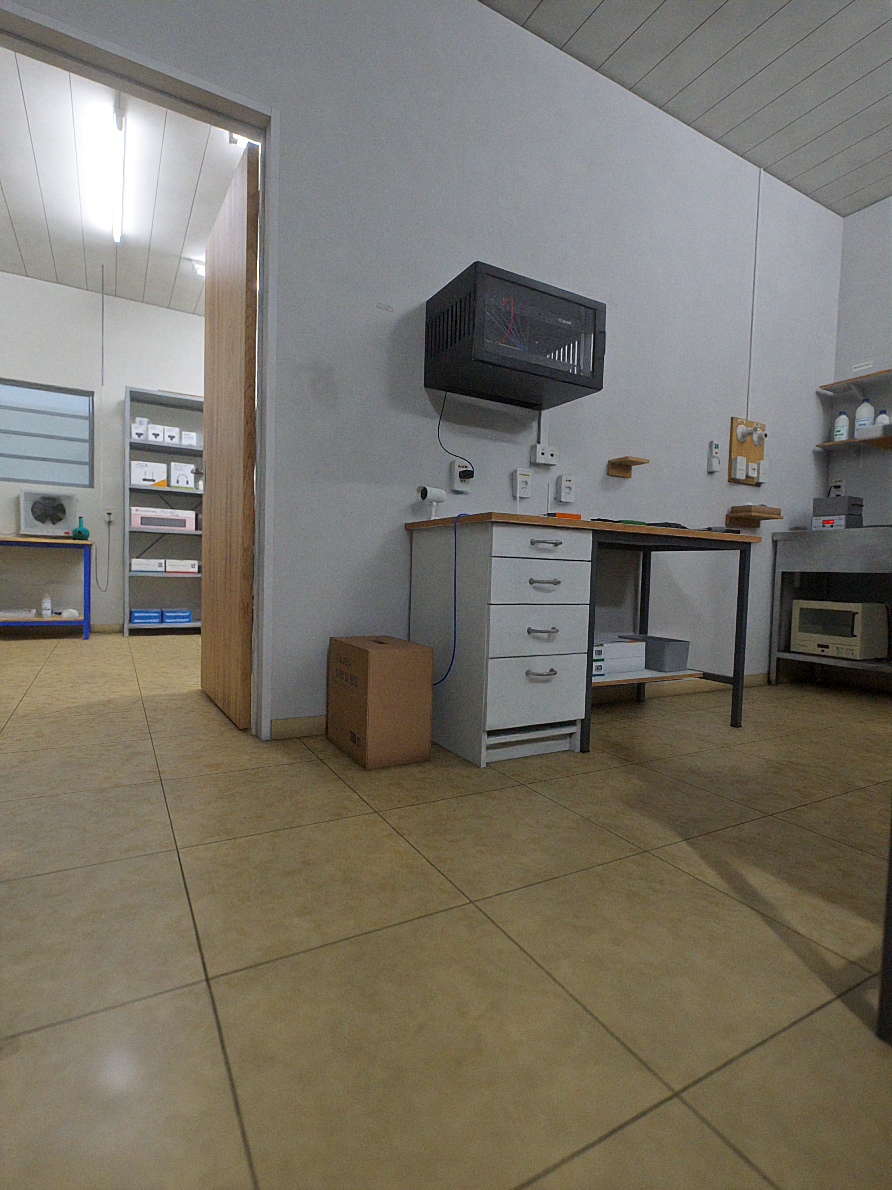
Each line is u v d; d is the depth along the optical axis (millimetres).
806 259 3429
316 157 2028
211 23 1847
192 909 1034
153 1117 644
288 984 855
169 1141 618
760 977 902
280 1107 660
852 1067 739
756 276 3201
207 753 1891
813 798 1658
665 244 2866
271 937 963
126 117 2952
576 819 1466
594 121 2610
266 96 1938
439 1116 655
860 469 3504
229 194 2311
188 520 4961
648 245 2811
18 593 4745
